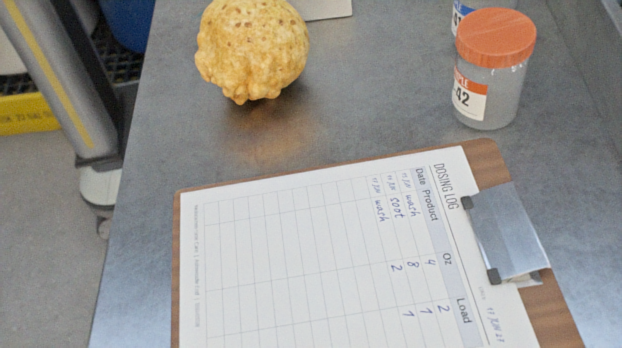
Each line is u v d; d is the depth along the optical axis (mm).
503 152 592
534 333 473
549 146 590
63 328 1564
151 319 526
